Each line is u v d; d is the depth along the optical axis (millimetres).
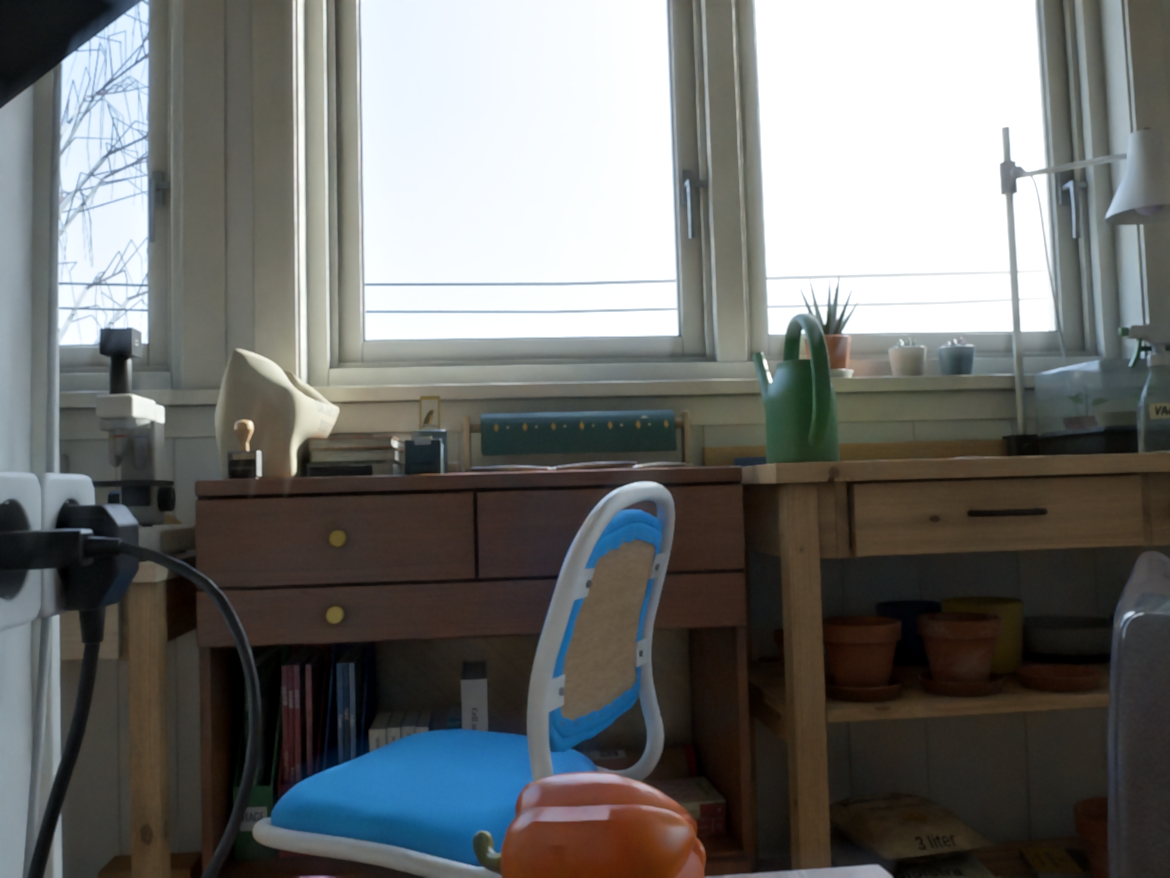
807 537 1512
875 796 1800
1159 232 2107
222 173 1933
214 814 1510
